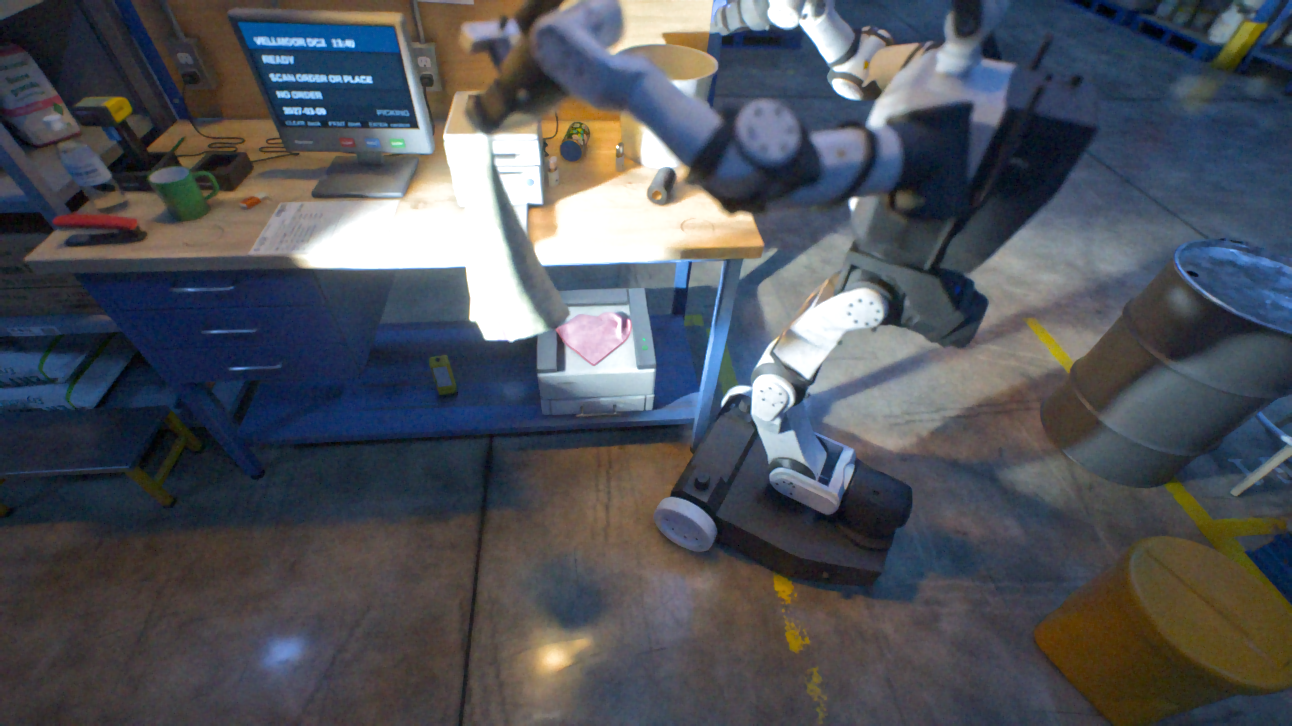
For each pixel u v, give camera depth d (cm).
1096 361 195.2
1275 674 120.5
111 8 142.2
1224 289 163.1
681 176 153.8
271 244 123.7
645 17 156.9
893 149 70.7
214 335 139.9
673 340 218.6
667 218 138.6
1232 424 173.9
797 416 153.7
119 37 144.7
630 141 154.0
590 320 188.2
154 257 119.0
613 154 161.0
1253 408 168.1
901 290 111.6
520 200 137.2
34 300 152.1
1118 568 139.4
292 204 135.2
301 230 127.9
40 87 139.7
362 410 188.1
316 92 128.7
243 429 180.6
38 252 118.2
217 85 156.5
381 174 144.0
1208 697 129.0
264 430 180.7
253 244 123.5
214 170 142.1
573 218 136.7
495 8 151.8
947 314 107.7
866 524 157.3
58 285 149.7
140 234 122.8
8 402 177.3
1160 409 178.0
